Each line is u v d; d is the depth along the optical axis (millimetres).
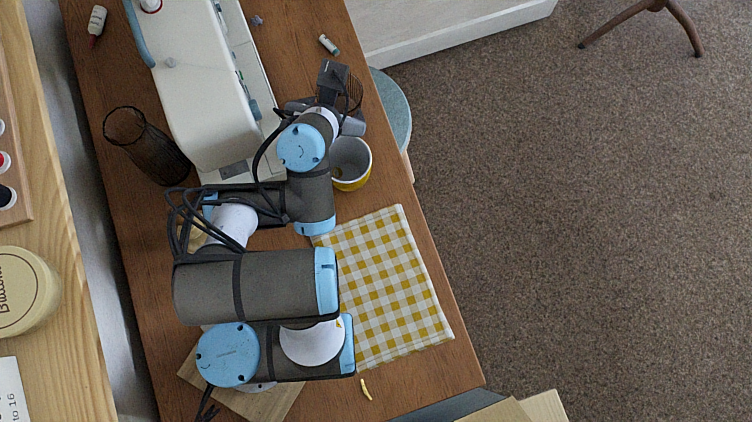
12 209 629
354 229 1062
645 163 1888
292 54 1149
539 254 1815
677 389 1721
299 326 660
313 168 787
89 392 596
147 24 829
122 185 1083
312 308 618
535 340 1752
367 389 999
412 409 992
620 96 1944
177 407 991
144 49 787
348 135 927
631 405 1710
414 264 1047
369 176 1090
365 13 1639
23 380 598
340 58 1148
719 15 2017
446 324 1023
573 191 1864
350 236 1059
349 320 837
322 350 770
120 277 1084
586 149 1898
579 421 1698
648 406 1710
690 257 1816
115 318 1004
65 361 603
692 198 1861
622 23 2008
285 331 725
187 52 819
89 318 615
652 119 1925
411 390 999
